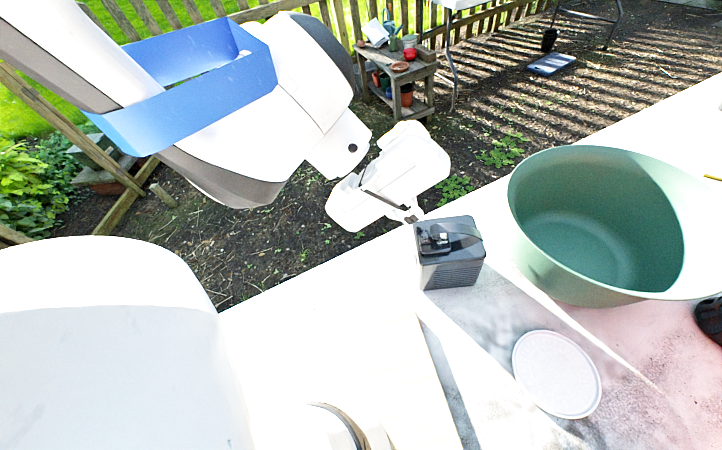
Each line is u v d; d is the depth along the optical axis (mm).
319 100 223
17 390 58
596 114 1864
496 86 2268
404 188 369
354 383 392
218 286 1408
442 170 338
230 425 94
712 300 391
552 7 3198
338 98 235
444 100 2241
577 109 1932
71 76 123
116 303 86
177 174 2091
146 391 79
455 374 395
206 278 1446
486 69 2475
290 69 205
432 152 327
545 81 2217
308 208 1674
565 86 2136
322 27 219
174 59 196
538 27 2906
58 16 110
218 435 87
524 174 442
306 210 1665
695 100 703
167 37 185
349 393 385
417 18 2494
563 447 332
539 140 1784
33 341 62
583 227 509
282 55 204
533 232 517
